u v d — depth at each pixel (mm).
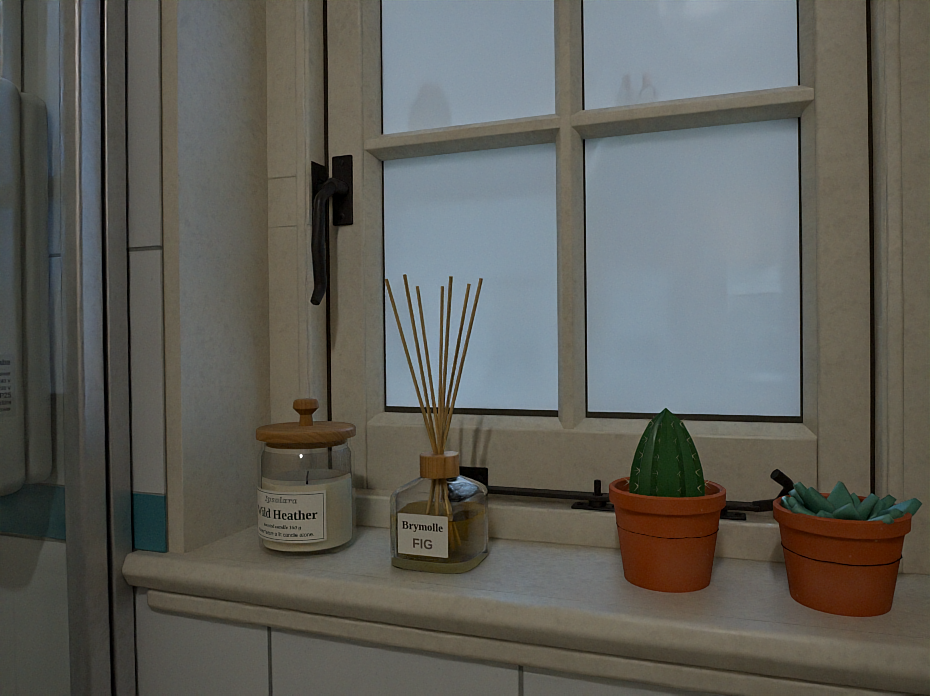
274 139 675
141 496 578
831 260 543
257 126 663
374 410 690
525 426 633
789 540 448
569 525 583
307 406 578
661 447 482
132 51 575
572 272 616
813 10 546
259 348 665
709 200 598
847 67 537
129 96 577
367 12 685
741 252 590
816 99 545
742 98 567
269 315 679
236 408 632
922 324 494
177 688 568
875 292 524
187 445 574
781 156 578
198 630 560
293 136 667
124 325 570
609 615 437
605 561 539
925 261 493
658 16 610
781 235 579
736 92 589
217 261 610
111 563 558
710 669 421
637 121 598
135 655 583
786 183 577
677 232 607
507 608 457
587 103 632
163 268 571
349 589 496
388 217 701
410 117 691
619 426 607
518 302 657
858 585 421
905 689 382
